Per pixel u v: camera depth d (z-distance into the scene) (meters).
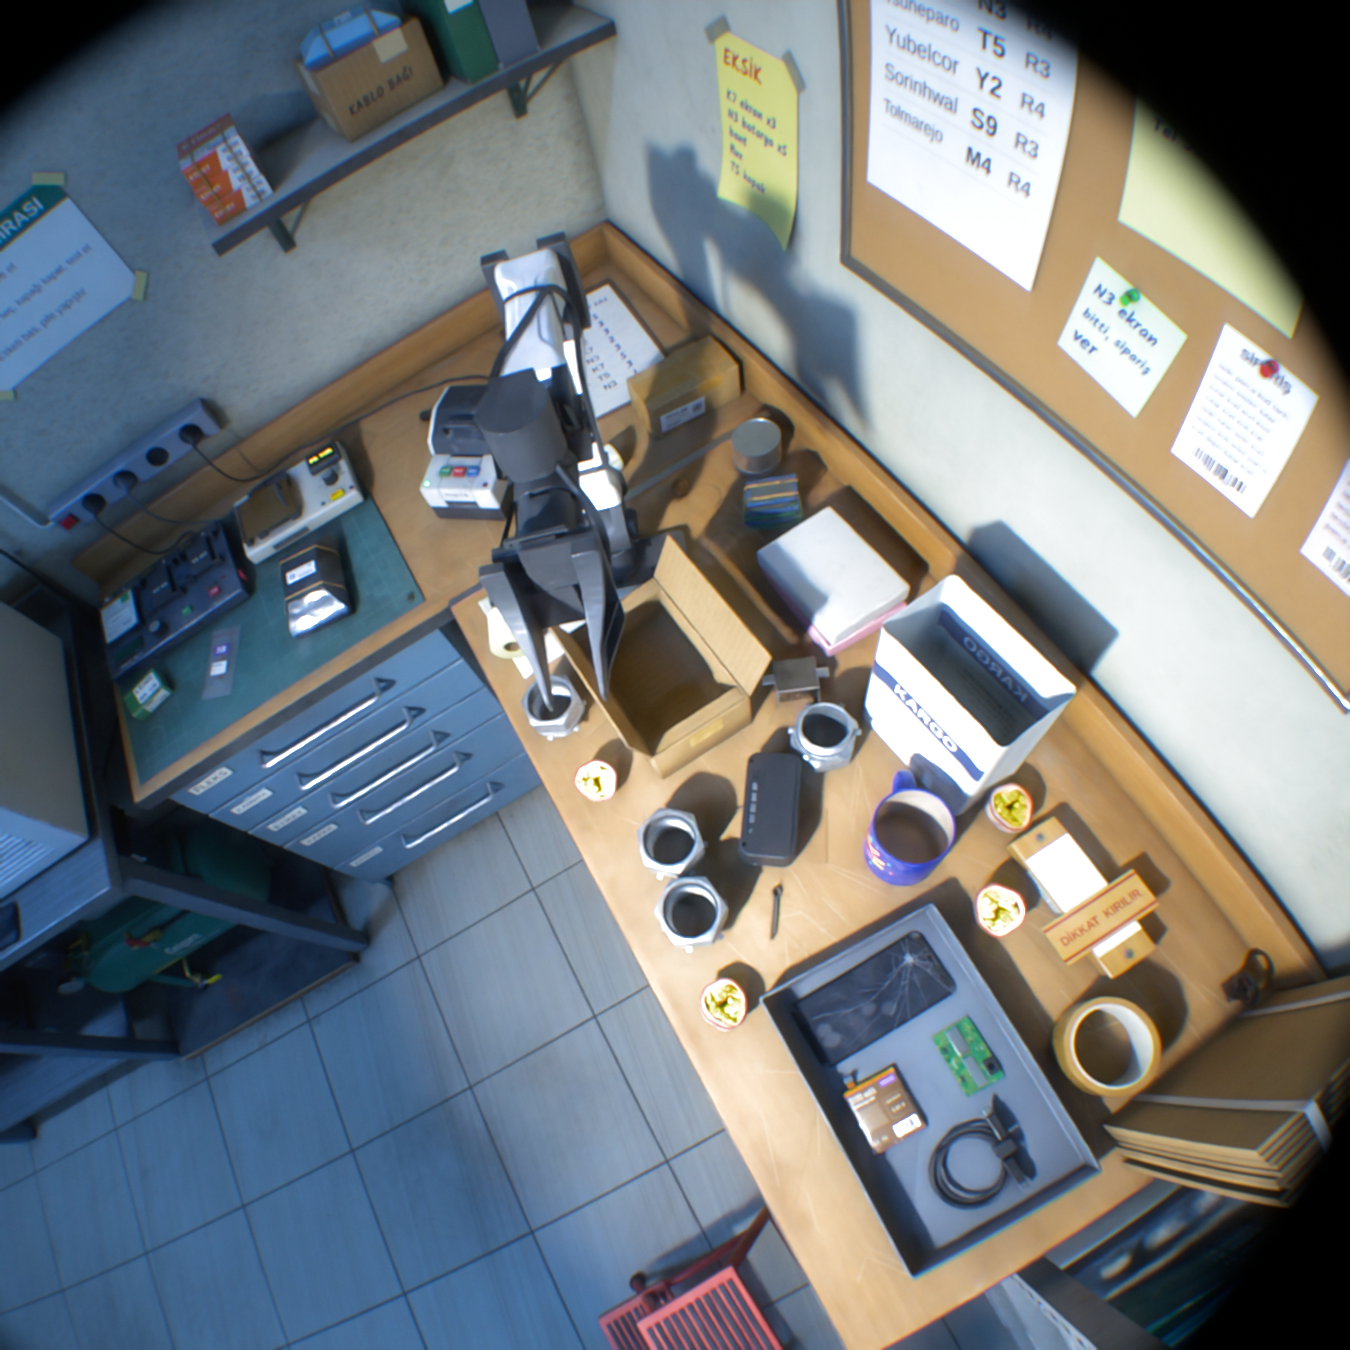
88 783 1.184
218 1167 1.745
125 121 0.847
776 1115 0.754
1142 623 0.659
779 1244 1.396
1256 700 0.567
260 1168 1.718
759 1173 0.737
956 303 0.638
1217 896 0.700
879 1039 0.753
